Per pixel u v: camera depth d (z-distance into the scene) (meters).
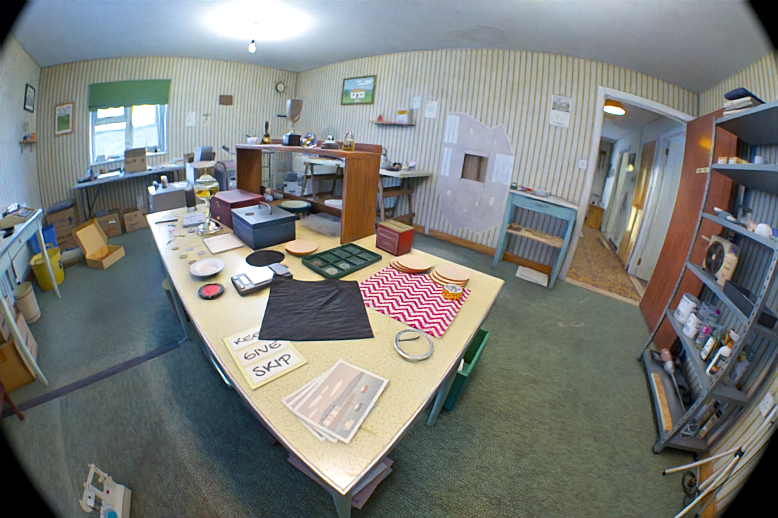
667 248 1.613
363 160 0.827
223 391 0.965
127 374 0.813
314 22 2.117
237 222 0.801
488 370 1.315
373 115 3.484
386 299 0.594
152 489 0.399
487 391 1.170
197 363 1.067
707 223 0.976
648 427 0.730
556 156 2.288
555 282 2.430
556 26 1.446
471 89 2.626
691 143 1.228
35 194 1.135
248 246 0.773
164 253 0.638
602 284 2.448
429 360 0.427
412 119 3.160
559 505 0.531
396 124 3.311
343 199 0.819
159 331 1.174
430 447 0.873
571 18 1.238
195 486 0.504
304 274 0.660
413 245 3.022
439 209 3.247
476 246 3.050
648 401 0.895
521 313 1.874
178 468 0.538
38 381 0.383
